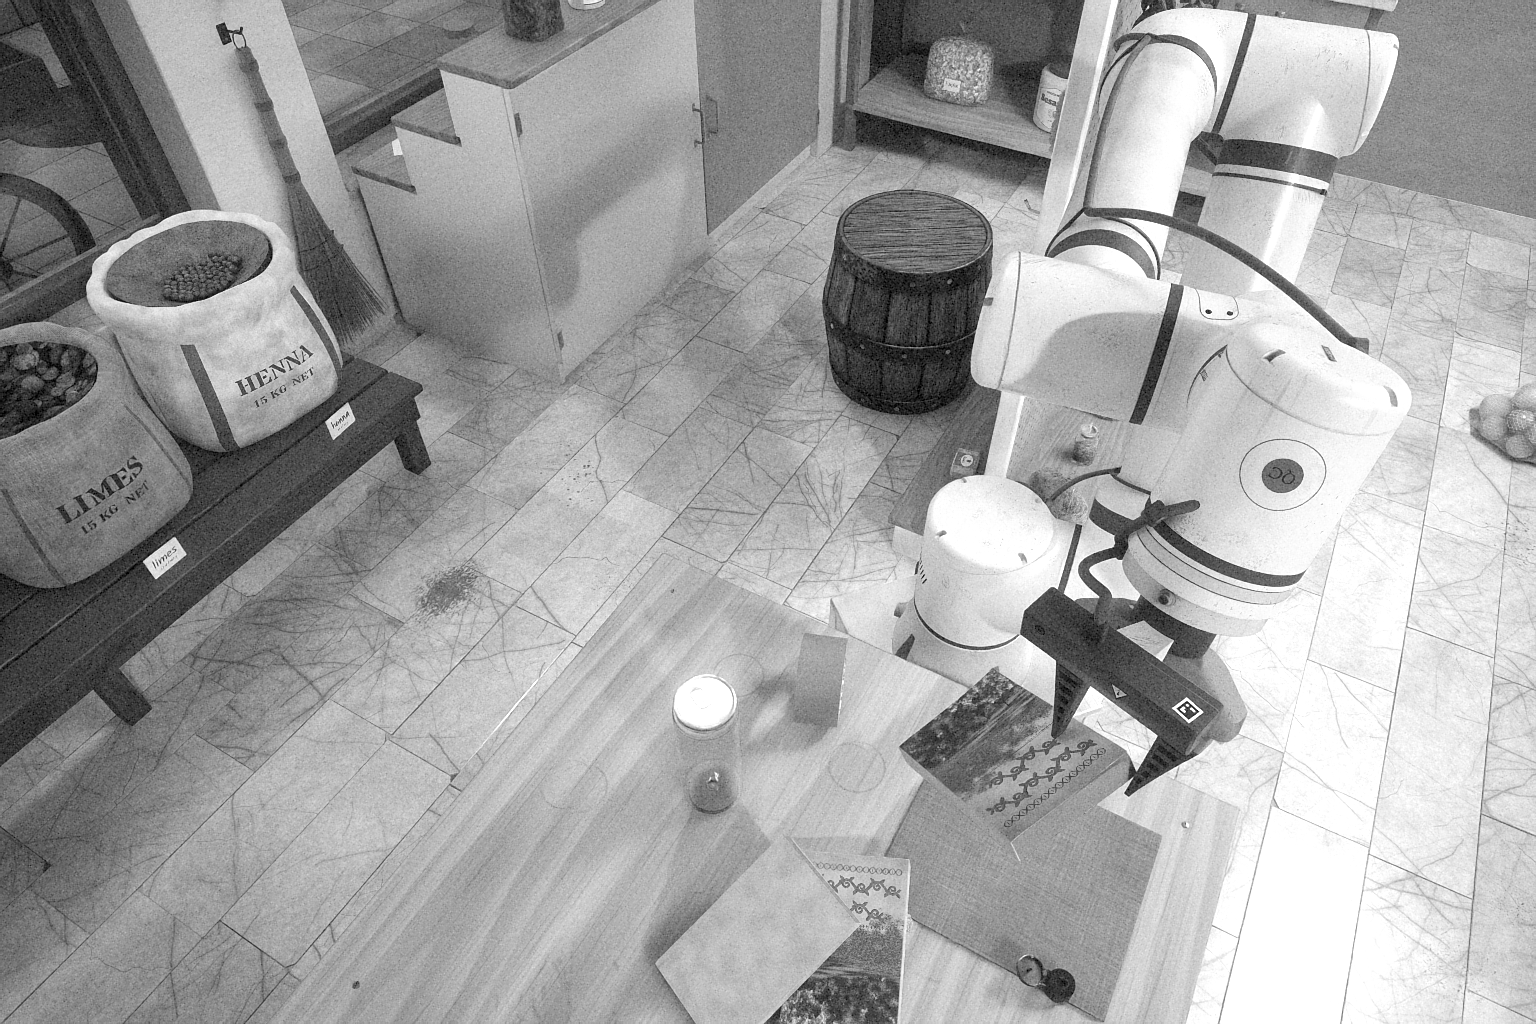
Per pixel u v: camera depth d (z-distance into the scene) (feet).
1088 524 4.046
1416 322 9.825
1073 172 5.113
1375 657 7.129
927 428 8.781
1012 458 7.045
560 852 3.421
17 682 5.946
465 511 8.105
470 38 14.489
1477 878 6.035
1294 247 3.507
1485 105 10.171
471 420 8.855
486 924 3.255
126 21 6.831
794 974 2.958
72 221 9.276
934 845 3.421
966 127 11.347
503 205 7.984
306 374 7.235
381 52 14.162
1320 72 3.310
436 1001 3.095
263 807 6.355
